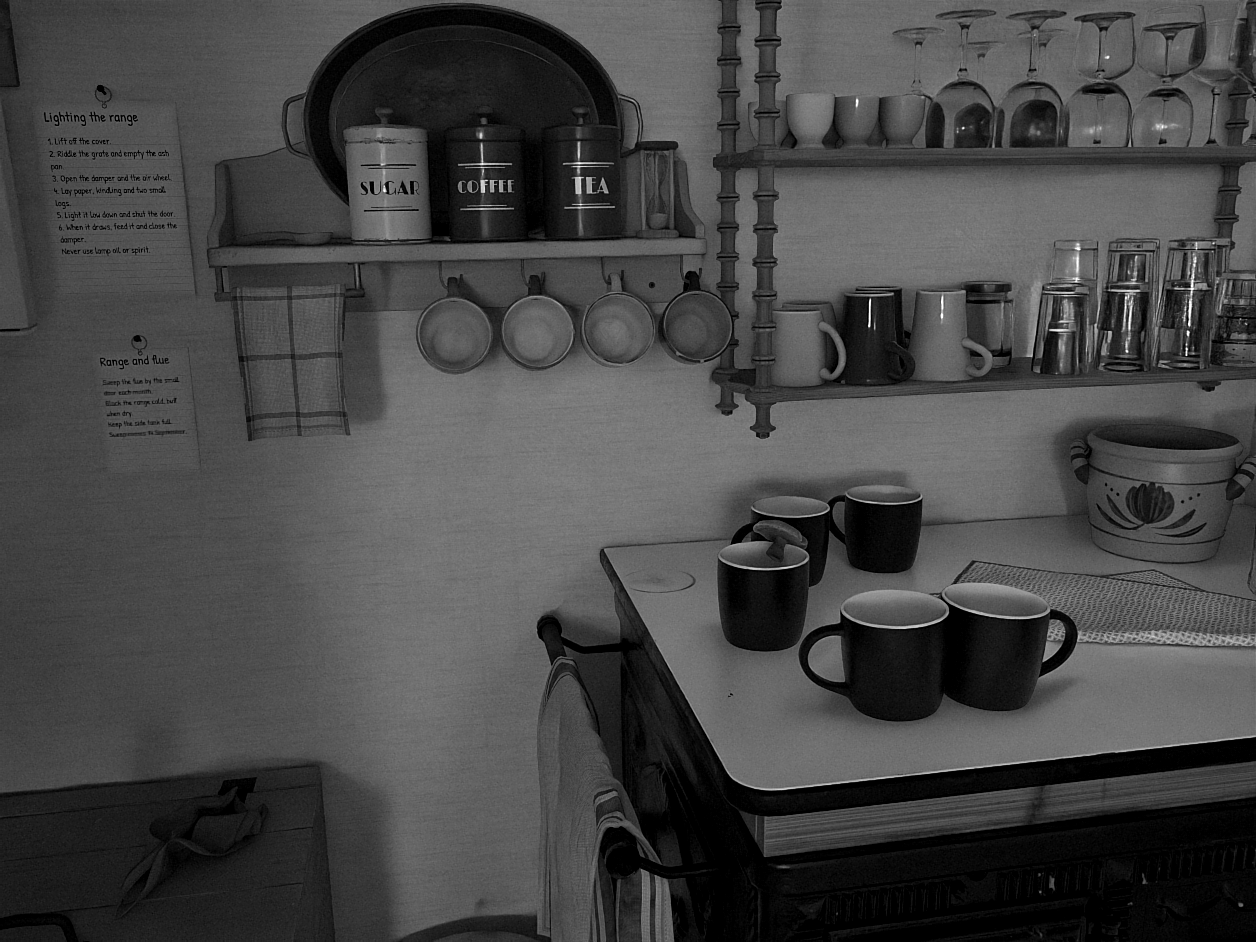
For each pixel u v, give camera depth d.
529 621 1.429
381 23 1.210
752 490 1.445
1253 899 0.928
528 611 1.426
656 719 1.225
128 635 1.337
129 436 1.279
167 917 1.101
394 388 1.331
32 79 1.187
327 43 1.232
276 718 1.395
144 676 1.352
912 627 0.892
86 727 1.353
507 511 1.390
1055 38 1.381
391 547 1.373
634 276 1.338
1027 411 1.491
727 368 1.368
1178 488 1.281
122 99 1.207
